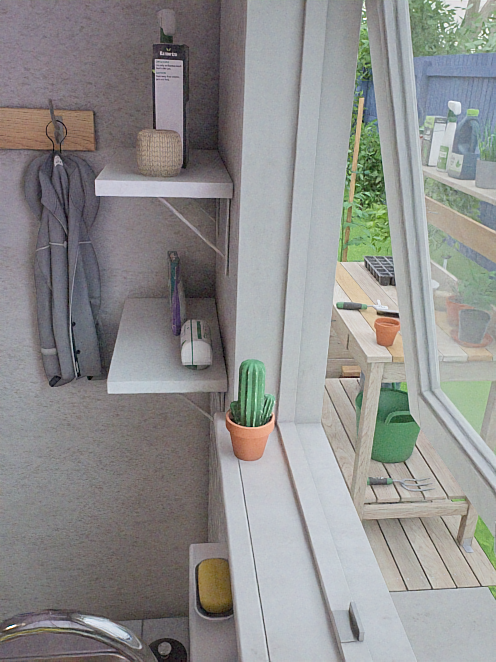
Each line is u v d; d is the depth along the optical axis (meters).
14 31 1.256
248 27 0.789
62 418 1.626
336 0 0.787
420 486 2.432
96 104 1.328
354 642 0.628
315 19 0.783
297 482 0.871
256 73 0.812
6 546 1.773
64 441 1.654
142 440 1.680
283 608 0.678
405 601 2.170
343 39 0.806
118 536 1.802
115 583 1.873
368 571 0.734
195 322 1.213
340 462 2.561
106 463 1.697
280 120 0.839
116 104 1.332
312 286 0.942
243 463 0.926
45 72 1.292
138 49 1.294
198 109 1.355
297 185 0.866
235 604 0.682
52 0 1.241
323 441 0.991
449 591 2.221
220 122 1.298
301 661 0.618
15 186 1.378
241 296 0.935
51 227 1.340
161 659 0.907
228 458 0.937
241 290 0.932
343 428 2.812
